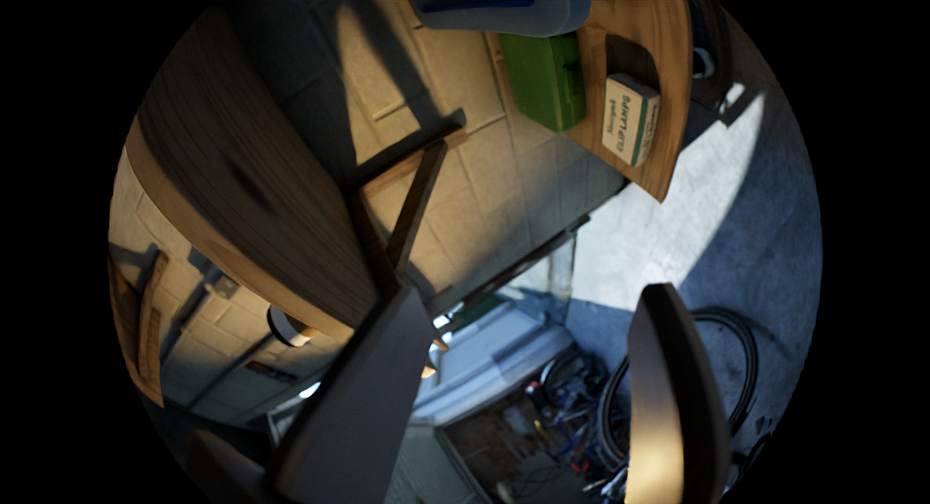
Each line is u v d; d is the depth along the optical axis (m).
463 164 0.583
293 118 0.340
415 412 3.329
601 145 0.452
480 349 4.996
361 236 0.407
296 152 0.302
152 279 0.254
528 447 3.315
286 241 0.173
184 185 0.073
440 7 0.240
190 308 0.399
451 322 1.030
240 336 0.549
